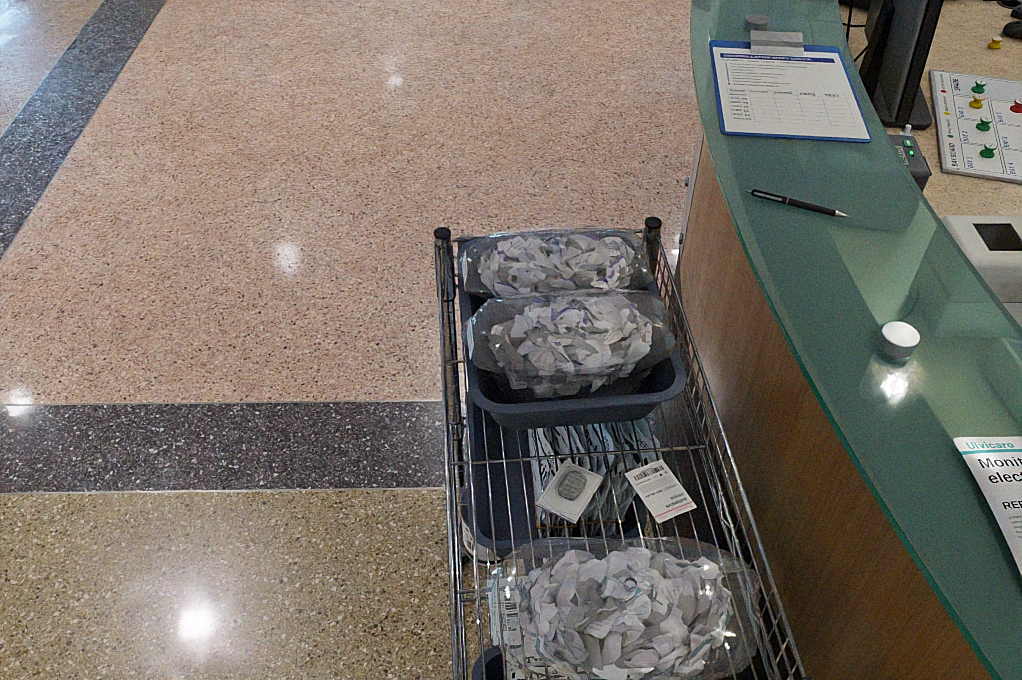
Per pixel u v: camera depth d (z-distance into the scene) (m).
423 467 2.179
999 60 2.142
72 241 2.821
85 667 1.805
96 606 1.903
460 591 0.977
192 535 2.034
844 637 1.081
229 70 3.653
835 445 1.041
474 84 3.580
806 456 1.124
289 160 3.168
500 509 1.468
